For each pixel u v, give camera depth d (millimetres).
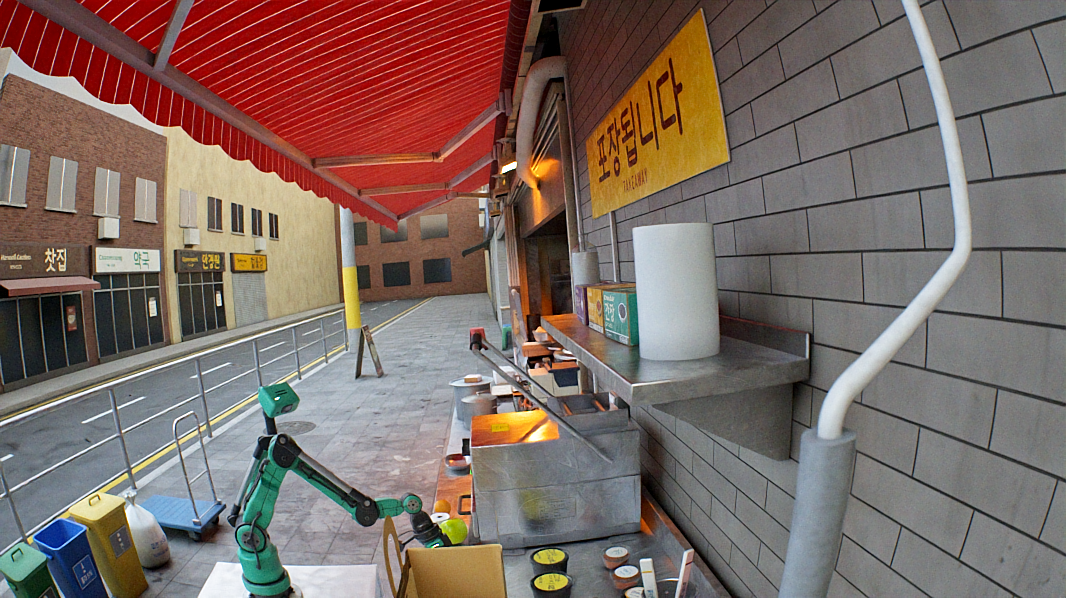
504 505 1329
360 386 8126
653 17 1113
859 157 513
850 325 572
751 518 852
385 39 2192
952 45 298
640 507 1358
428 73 2847
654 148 1249
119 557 1851
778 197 726
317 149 3354
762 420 715
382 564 2763
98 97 1105
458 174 5702
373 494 3849
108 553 1768
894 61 401
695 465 1145
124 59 1191
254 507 903
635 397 648
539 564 1224
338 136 3258
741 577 870
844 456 190
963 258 200
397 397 7248
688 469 1191
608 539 1348
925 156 393
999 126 268
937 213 390
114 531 1881
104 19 953
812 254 651
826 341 630
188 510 2937
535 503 1335
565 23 2150
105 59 1087
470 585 912
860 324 550
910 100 395
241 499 951
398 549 821
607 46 1550
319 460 4644
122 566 1850
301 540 3007
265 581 882
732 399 709
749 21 698
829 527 192
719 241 961
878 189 487
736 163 849
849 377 199
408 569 886
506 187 5754
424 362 10126
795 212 683
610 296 1023
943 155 363
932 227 401
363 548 2956
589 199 2095
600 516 1351
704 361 736
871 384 528
